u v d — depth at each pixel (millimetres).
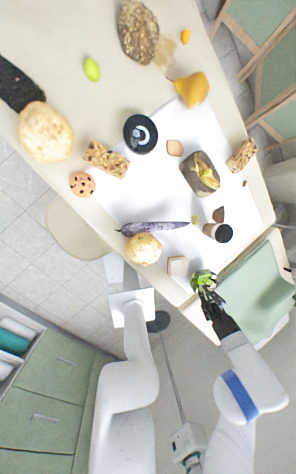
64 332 1161
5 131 261
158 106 318
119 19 237
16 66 223
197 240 453
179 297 508
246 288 563
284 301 543
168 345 1359
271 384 224
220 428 268
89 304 1172
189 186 395
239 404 221
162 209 394
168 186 380
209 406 831
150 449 237
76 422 750
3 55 227
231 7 638
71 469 607
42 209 886
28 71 243
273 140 1124
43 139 224
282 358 794
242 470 210
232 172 410
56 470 569
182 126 344
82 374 979
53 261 997
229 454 229
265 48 789
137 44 253
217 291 518
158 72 297
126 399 261
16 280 964
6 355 733
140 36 243
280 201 1138
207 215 437
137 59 272
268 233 555
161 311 1377
